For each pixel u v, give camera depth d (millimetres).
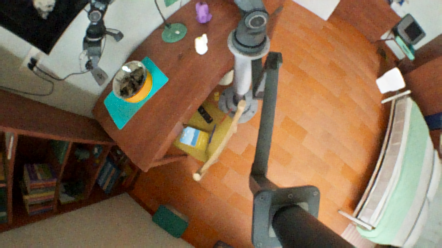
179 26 722
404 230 727
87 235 498
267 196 114
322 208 1303
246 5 343
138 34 686
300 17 1665
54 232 291
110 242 606
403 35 1091
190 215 1289
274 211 111
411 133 908
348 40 1639
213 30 744
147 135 653
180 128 770
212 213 1297
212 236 1258
